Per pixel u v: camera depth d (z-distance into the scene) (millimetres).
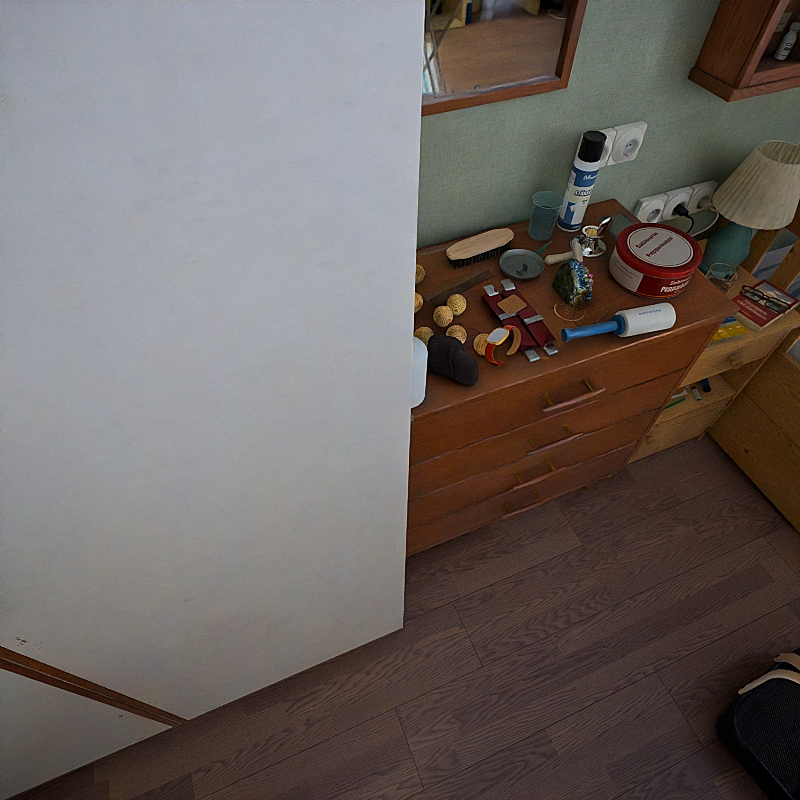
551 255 1186
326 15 305
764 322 1400
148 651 903
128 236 357
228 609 899
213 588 816
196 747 1374
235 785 1326
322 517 777
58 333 391
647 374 1214
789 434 1620
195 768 1347
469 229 1272
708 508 1779
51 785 1326
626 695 1447
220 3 283
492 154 1138
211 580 792
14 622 668
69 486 519
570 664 1493
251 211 378
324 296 463
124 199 338
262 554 793
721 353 1378
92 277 369
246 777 1337
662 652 1512
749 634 1541
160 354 441
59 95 286
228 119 327
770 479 1734
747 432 1762
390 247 450
